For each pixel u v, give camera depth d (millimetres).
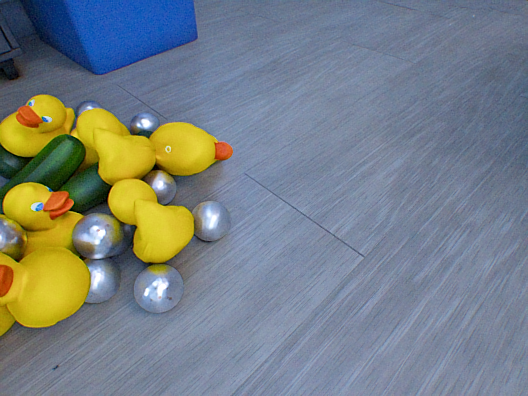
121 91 590
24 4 720
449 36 722
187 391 245
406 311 283
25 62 705
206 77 616
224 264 324
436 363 252
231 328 278
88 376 255
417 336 268
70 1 540
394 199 377
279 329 276
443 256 321
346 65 632
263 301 295
